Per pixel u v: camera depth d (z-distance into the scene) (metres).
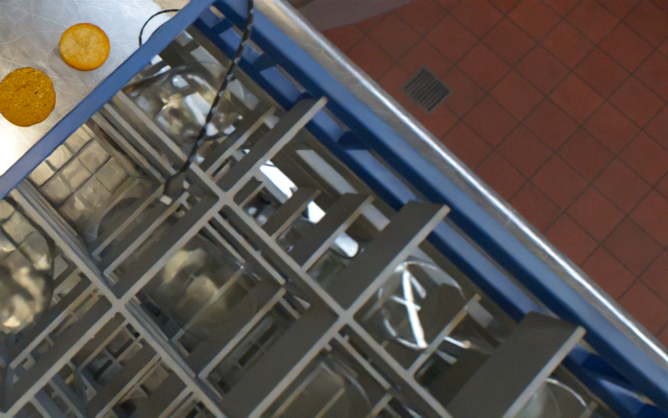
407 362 0.220
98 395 0.271
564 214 1.162
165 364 0.348
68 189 0.375
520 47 1.245
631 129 1.195
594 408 0.211
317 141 0.235
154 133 0.203
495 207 0.296
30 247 0.367
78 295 0.230
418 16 1.271
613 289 1.125
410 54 1.252
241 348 0.317
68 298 0.237
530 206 1.168
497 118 1.212
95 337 0.336
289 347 0.191
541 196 1.172
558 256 0.288
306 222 0.339
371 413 0.214
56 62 0.395
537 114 1.210
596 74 1.225
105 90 0.201
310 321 0.194
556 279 0.180
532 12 1.262
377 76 1.244
